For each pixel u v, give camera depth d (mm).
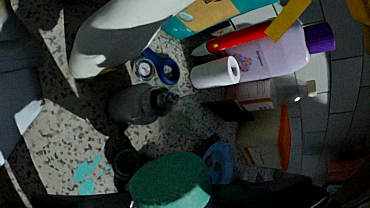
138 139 190
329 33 131
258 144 323
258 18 260
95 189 140
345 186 482
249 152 364
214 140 305
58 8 124
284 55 192
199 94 285
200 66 260
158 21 81
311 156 506
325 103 305
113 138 167
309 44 160
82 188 130
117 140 171
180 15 199
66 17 133
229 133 350
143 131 197
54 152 117
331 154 425
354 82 207
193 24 210
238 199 78
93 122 153
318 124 369
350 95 235
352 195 330
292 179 56
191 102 267
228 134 347
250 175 438
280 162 328
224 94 350
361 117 239
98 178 146
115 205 84
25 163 91
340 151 384
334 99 278
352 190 353
